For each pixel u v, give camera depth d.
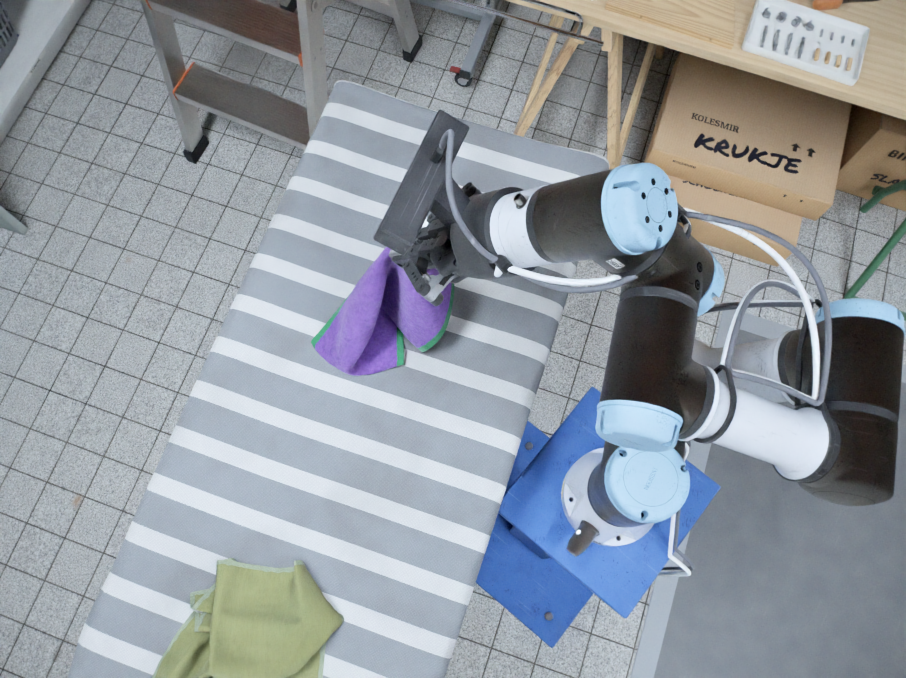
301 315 0.888
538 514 0.944
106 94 2.035
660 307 0.535
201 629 0.753
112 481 1.712
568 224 0.515
